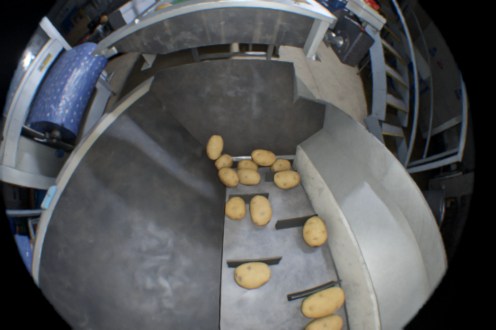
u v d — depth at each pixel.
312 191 0.453
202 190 0.456
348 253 0.211
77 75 0.391
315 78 1.181
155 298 0.147
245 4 0.142
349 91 1.159
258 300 0.206
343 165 0.378
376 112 0.875
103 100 1.012
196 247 0.303
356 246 0.197
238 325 0.147
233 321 0.157
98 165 0.266
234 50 1.270
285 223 0.375
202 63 0.443
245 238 0.367
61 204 0.135
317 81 1.172
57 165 0.542
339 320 0.080
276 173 0.535
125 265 0.171
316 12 0.133
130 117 0.388
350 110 1.100
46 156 0.386
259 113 0.534
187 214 0.362
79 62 0.366
